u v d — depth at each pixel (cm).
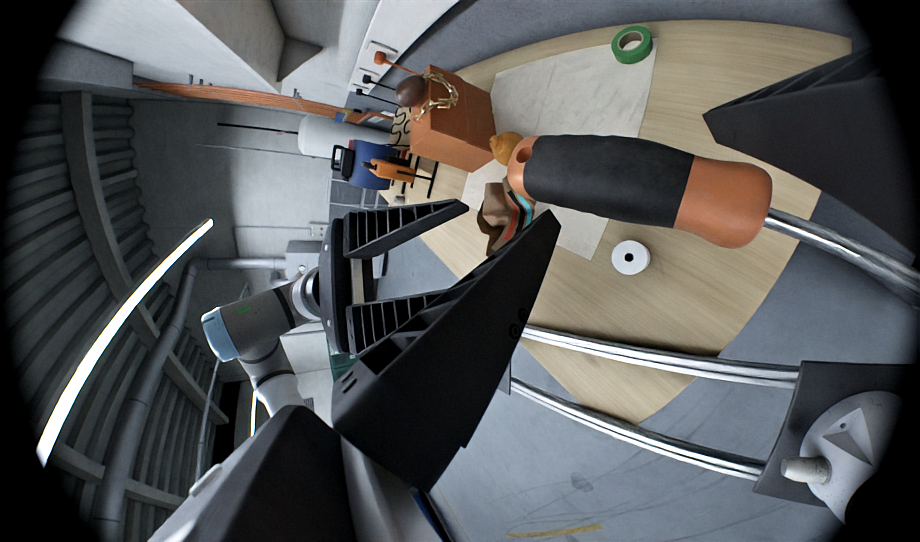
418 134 37.5
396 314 11.4
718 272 15.4
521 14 25.8
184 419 175.5
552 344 34.1
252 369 18.5
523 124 37.9
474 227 51.7
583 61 25.8
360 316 14.5
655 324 21.2
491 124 43.5
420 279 283.4
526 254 7.2
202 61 45.9
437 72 33.3
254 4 18.1
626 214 6.0
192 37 26.3
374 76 64.7
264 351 18.8
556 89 30.9
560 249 33.1
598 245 27.9
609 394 25.1
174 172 162.4
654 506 55.0
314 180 306.0
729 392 46.1
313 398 441.7
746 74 9.1
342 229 16.6
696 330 17.0
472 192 51.9
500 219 36.9
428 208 11.6
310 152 215.6
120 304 54.8
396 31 35.0
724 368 12.9
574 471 99.0
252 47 25.5
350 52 53.5
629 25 18.3
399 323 11.4
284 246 327.0
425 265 270.0
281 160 259.6
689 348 17.4
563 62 28.8
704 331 16.3
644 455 69.0
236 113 186.3
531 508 120.6
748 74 8.9
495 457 161.4
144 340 133.4
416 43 44.4
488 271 5.8
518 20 27.7
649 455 67.0
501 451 155.6
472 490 190.2
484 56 44.6
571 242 31.4
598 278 27.9
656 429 68.0
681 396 62.4
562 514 97.5
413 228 12.0
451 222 60.2
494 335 5.1
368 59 51.9
